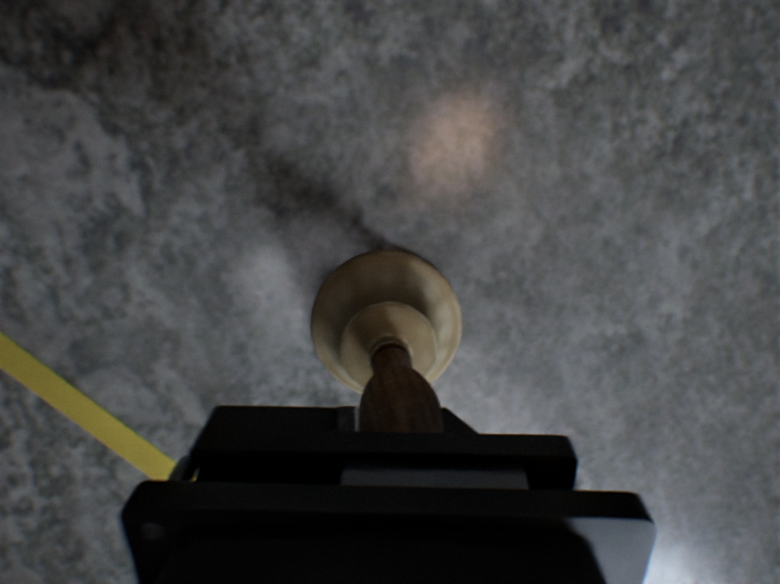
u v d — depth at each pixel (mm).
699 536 313
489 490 105
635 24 268
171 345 284
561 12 266
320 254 280
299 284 282
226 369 288
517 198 279
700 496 309
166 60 263
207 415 291
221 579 92
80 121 266
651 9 267
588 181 279
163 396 289
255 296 282
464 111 271
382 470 114
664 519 310
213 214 275
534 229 282
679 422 301
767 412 302
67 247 275
